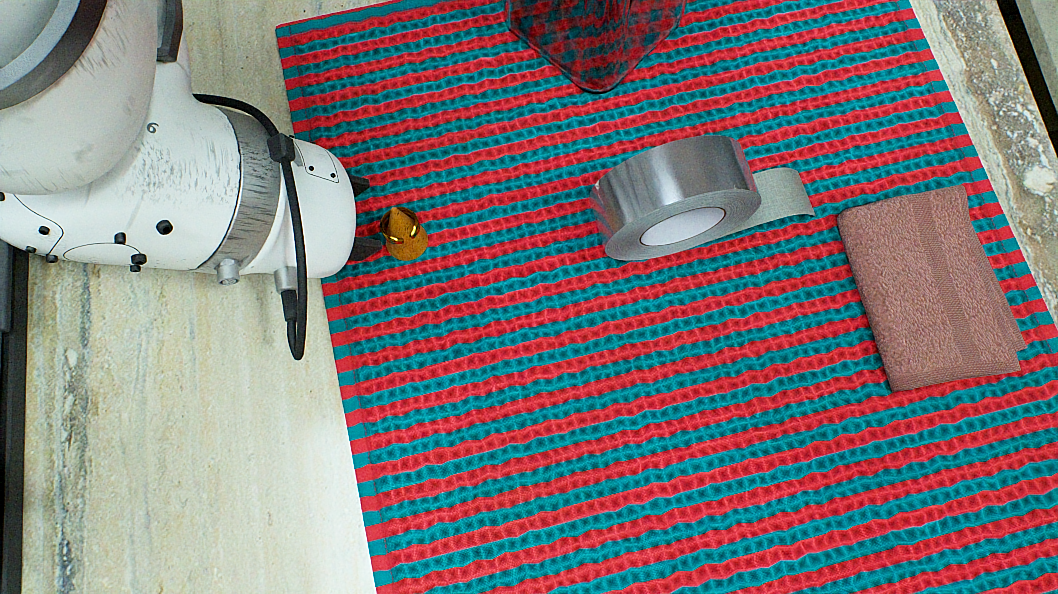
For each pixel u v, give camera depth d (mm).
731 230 489
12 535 441
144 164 322
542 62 536
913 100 527
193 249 355
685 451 461
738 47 539
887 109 525
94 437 467
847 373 474
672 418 467
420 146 518
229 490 458
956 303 470
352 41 542
